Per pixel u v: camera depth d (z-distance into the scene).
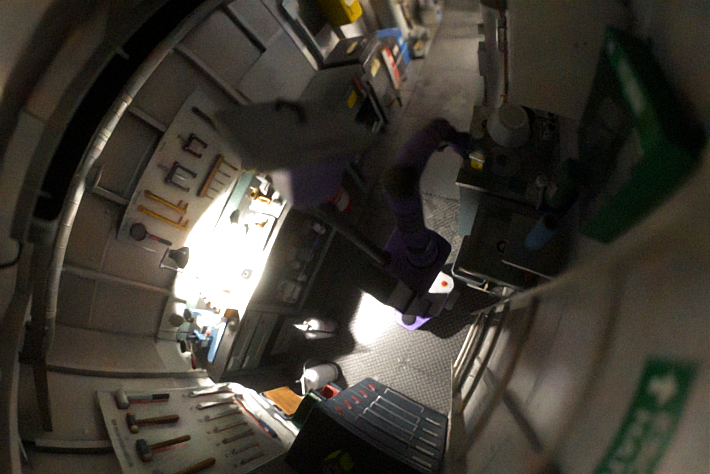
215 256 1.833
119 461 0.440
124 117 0.973
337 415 1.013
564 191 0.539
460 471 0.291
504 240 1.026
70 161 0.277
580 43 0.204
